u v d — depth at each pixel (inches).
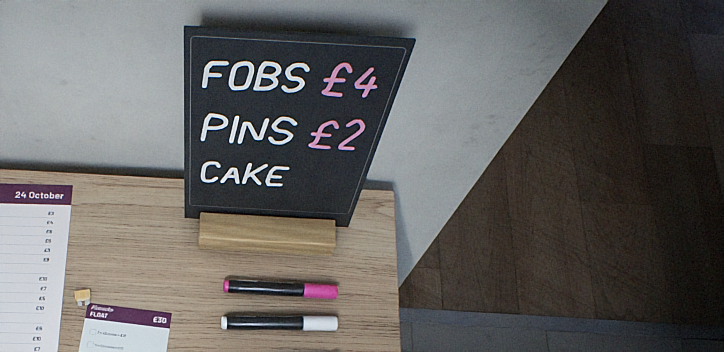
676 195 69.34
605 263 66.76
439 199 37.85
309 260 33.35
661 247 67.42
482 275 66.17
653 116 72.38
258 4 25.60
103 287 32.75
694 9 77.13
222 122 27.51
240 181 30.77
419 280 65.90
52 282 32.77
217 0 25.53
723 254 67.27
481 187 69.32
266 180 30.59
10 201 34.14
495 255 66.88
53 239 33.50
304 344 31.96
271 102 26.41
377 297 32.78
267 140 28.30
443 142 32.95
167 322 32.20
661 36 75.83
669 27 76.25
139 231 33.73
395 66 24.54
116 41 27.82
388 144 33.35
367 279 33.07
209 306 32.51
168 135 33.66
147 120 32.63
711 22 76.56
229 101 26.48
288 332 32.14
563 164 70.32
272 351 31.83
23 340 31.81
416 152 33.84
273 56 24.43
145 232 33.72
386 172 35.64
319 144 28.35
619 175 69.99
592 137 71.42
